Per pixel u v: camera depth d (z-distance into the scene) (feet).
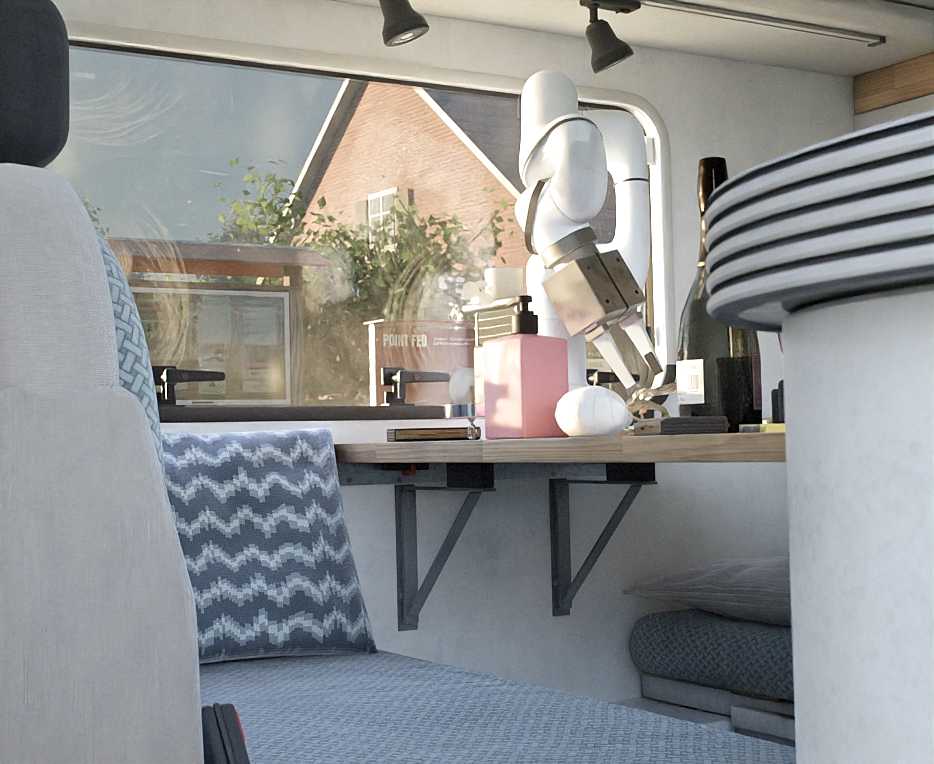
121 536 2.907
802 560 1.397
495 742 4.434
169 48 6.547
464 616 7.180
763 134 8.339
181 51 6.649
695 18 7.402
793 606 1.452
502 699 5.034
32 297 2.886
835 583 1.315
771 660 6.608
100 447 2.895
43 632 2.820
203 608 5.904
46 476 2.838
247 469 6.275
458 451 5.770
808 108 8.528
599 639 7.585
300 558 6.184
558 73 6.727
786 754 4.131
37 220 3.002
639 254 6.863
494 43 7.435
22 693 2.794
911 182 1.120
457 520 6.560
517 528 7.362
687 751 4.165
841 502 1.302
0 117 3.248
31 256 2.934
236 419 6.606
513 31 7.498
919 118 1.105
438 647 7.097
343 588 6.245
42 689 2.814
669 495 7.865
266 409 6.682
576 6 7.151
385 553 6.975
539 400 5.904
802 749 1.415
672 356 7.902
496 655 7.262
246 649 5.985
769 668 6.608
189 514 6.070
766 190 1.280
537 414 5.893
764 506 8.205
